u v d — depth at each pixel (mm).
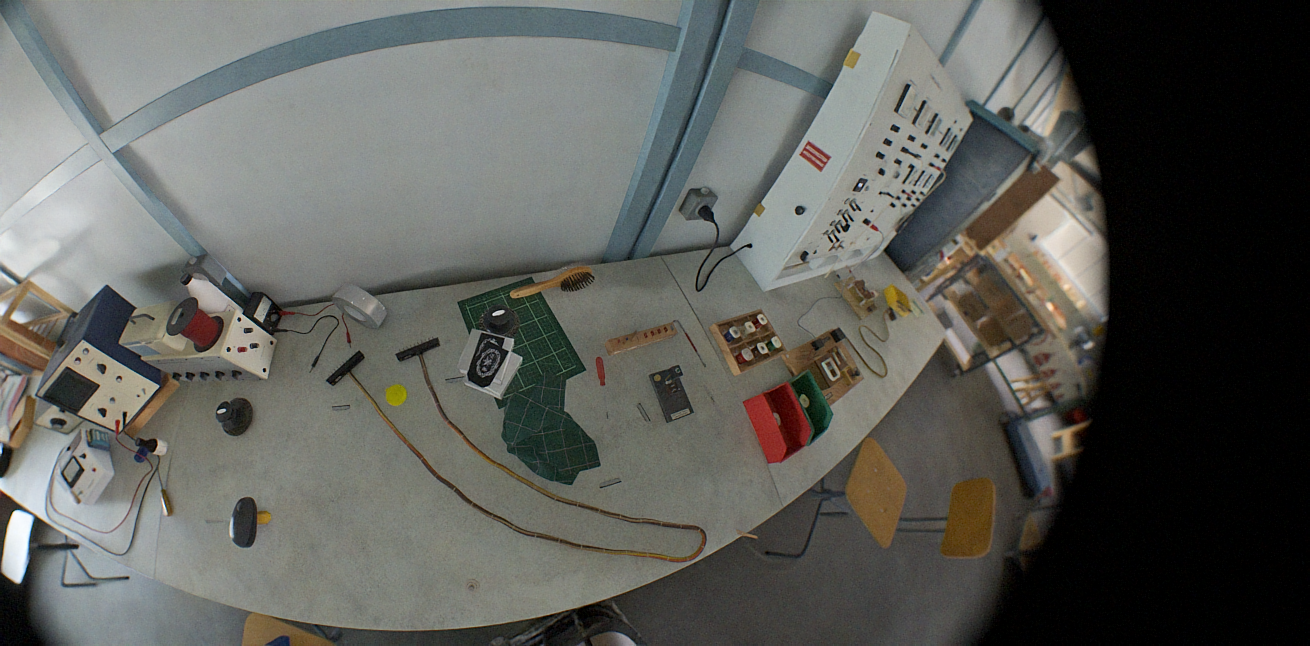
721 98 430
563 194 624
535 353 634
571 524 414
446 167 518
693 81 402
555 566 366
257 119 344
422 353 620
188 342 434
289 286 684
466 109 433
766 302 717
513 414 531
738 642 547
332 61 318
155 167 319
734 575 765
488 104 433
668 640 628
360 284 741
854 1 240
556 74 406
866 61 283
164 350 395
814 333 638
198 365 450
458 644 671
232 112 318
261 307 601
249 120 340
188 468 390
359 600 305
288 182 454
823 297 718
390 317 693
